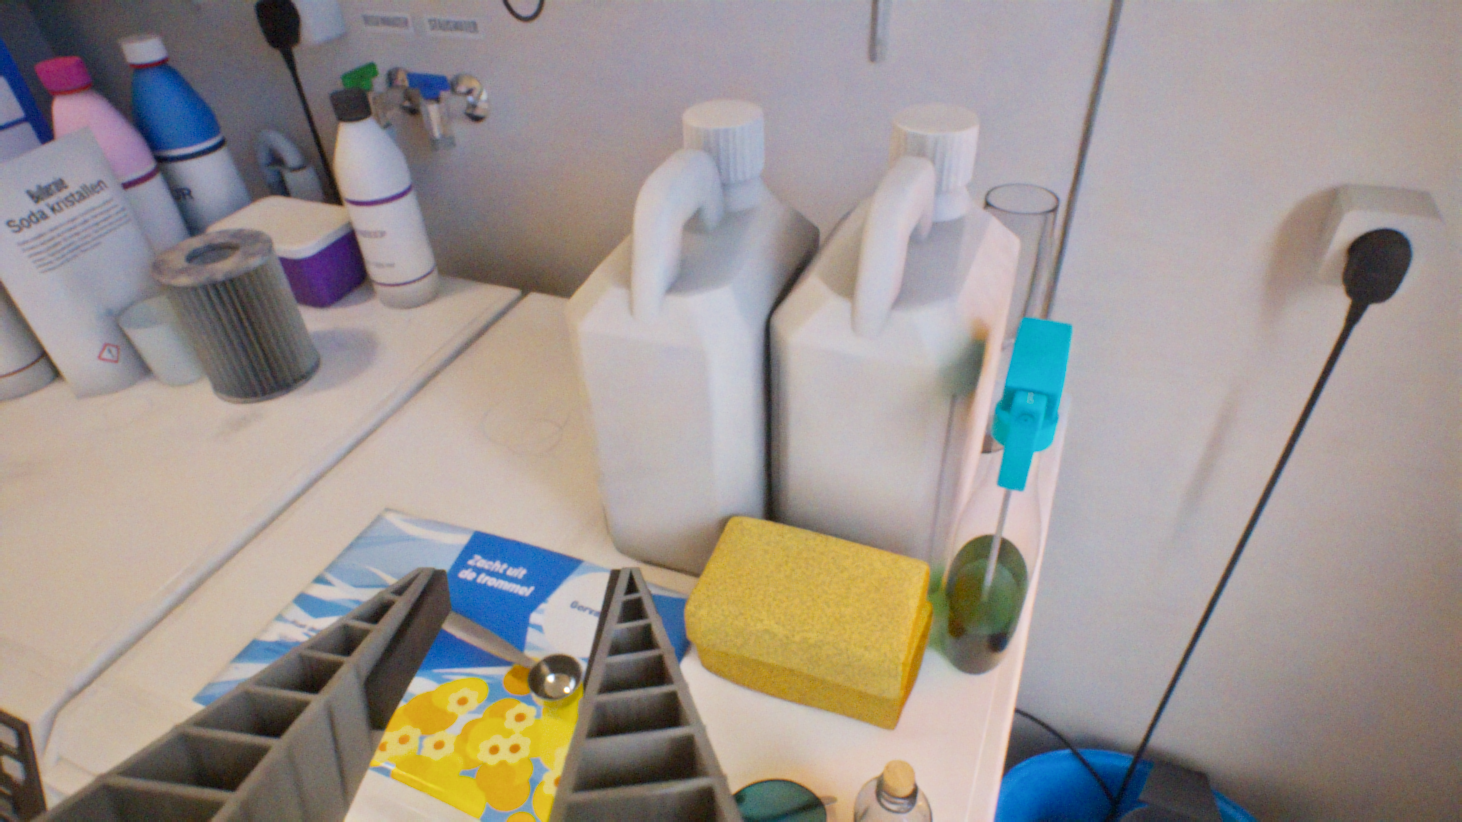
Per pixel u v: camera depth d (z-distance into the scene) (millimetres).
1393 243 637
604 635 124
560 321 939
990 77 744
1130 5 672
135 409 853
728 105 579
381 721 121
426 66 972
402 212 914
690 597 533
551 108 940
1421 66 624
